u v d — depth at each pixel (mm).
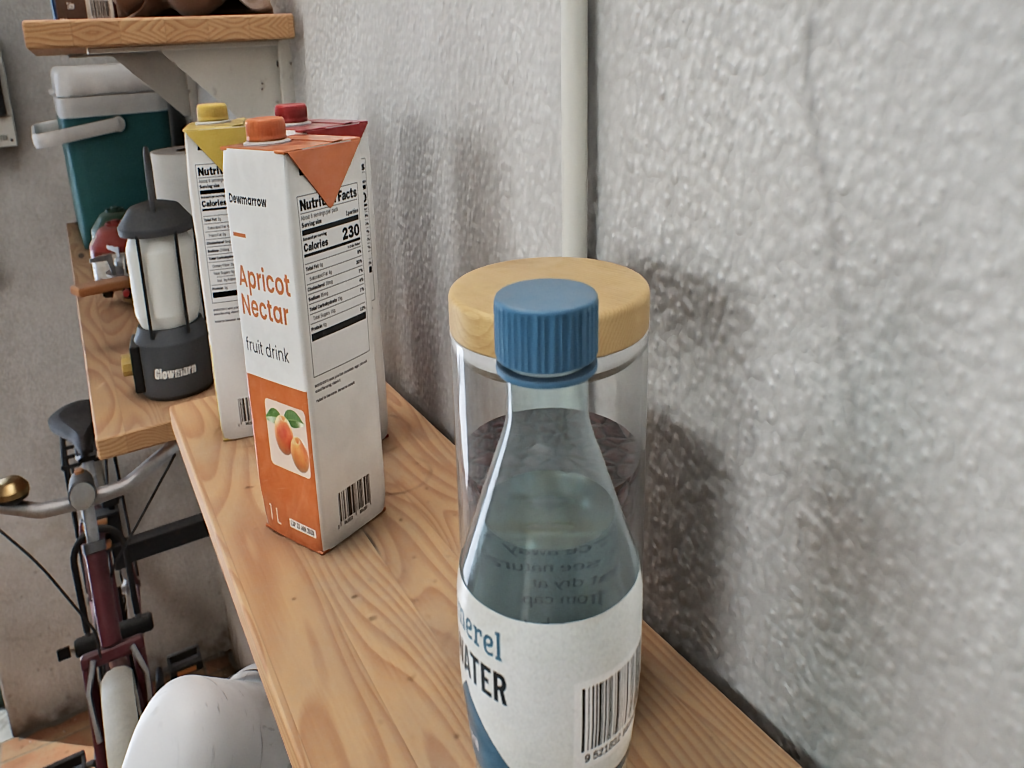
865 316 314
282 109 610
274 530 572
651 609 474
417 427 719
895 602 322
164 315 952
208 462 674
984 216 268
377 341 673
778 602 379
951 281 281
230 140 646
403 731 401
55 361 2311
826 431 340
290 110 610
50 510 1292
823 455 343
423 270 709
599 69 439
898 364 305
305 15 904
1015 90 253
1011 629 281
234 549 554
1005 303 267
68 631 2494
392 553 542
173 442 1400
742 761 375
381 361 680
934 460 299
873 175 301
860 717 347
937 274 285
